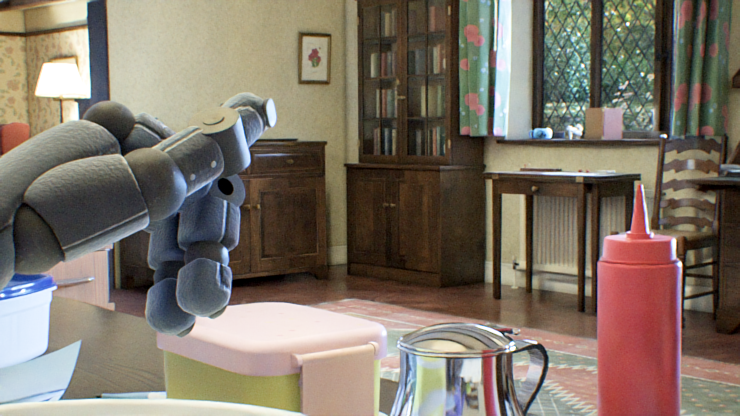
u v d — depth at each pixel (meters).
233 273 6.993
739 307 5.369
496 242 6.492
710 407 4.008
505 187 6.413
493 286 6.593
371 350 0.684
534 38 7.175
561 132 7.056
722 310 5.432
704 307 6.071
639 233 0.738
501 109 6.926
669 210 6.214
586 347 5.083
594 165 6.576
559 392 4.230
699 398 4.138
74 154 0.351
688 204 5.897
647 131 6.581
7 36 12.061
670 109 6.513
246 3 7.621
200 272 0.368
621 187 6.124
